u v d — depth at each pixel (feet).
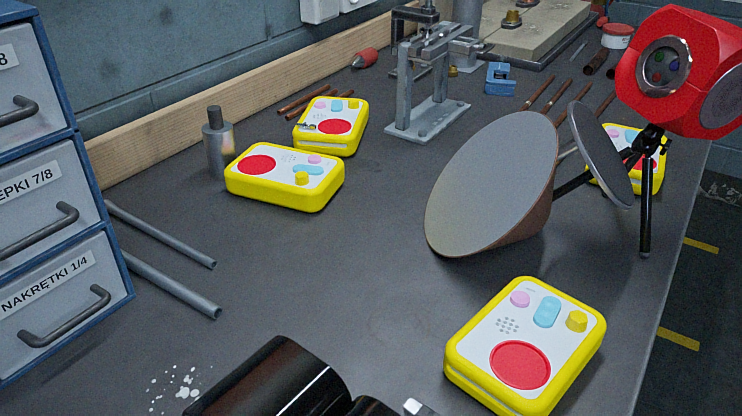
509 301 1.712
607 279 1.975
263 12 2.984
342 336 1.737
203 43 2.707
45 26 2.053
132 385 1.575
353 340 1.724
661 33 1.791
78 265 1.632
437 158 2.682
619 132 2.681
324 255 2.064
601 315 1.664
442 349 1.699
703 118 1.767
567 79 3.557
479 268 2.015
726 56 1.618
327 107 2.880
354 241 2.136
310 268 2.002
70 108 1.453
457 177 2.209
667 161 2.689
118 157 2.405
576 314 1.619
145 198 2.361
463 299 1.881
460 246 1.938
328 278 1.959
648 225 2.035
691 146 2.821
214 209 2.301
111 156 2.374
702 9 6.677
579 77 3.589
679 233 2.207
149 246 2.093
